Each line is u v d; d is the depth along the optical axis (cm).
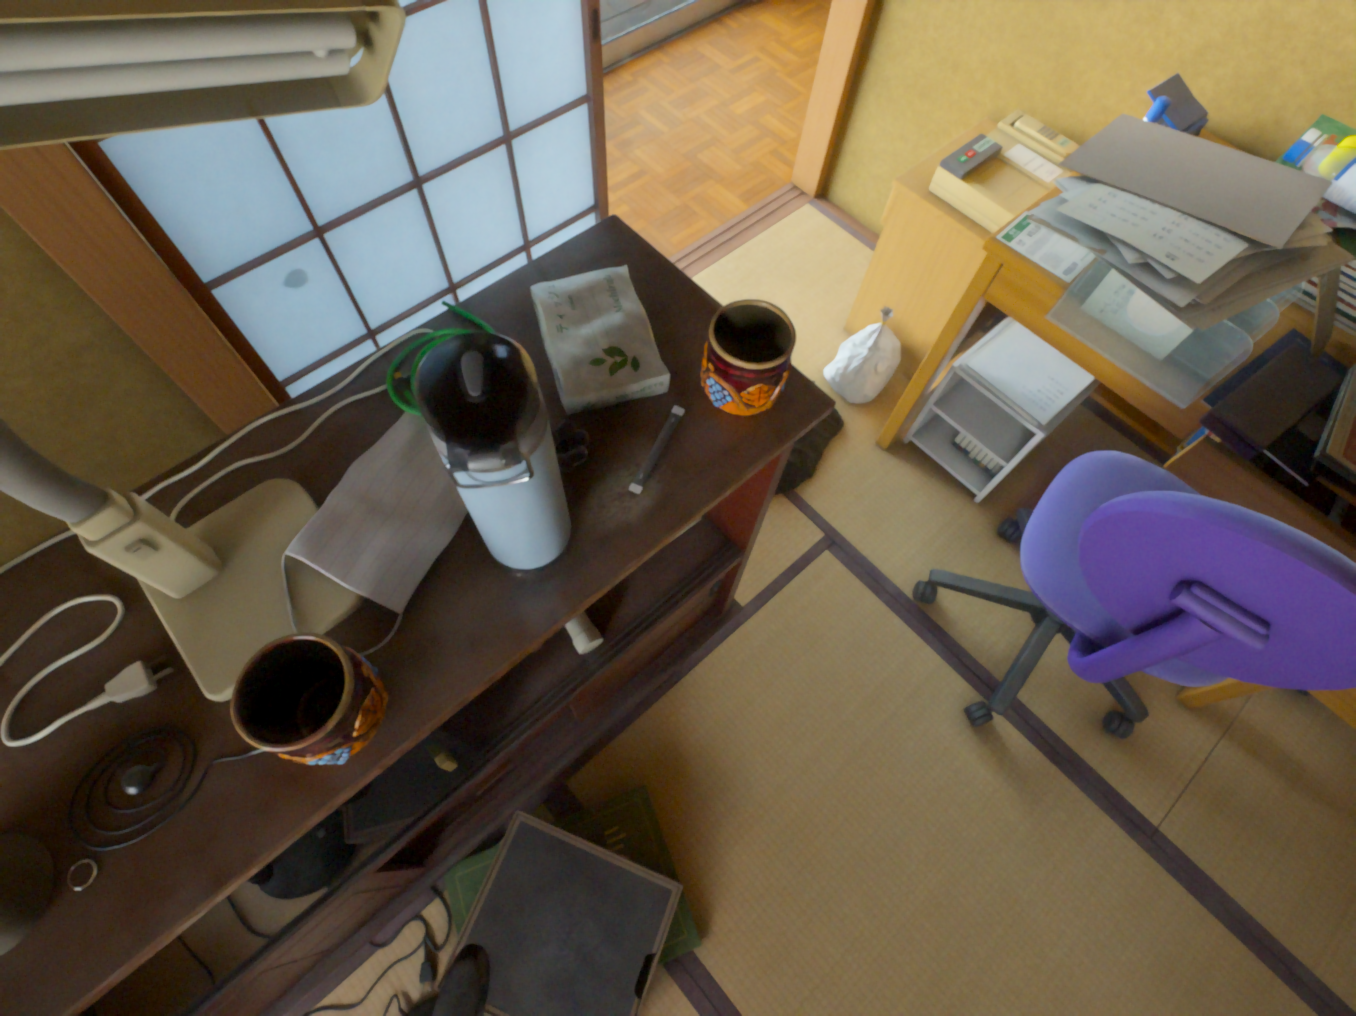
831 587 166.0
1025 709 154.2
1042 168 153.4
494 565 64.6
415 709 58.5
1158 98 127.2
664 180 230.0
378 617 62.0
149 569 55.6
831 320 204.4
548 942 119.9
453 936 131.5
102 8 29.7
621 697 127.1
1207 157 105.0
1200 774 149.0
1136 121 112.0
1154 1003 130.0
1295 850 142.8
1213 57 133.2
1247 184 100.3
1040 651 146.8
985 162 152.5
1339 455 97.0
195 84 36.1
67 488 46.9
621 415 72.7
